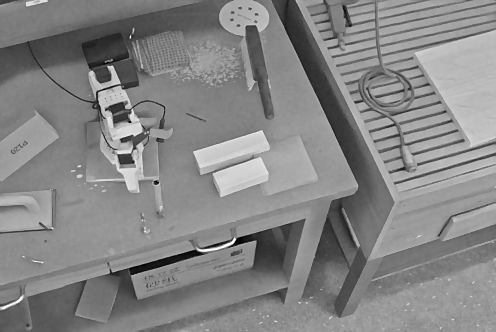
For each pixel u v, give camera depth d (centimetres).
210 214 153.2
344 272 239.3
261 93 160.8
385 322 231.0
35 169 156.7
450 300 235.7
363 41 180.3
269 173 158.5
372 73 172.4
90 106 165.6
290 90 170.4
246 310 231.2
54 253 147.0
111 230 150.3
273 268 219.6
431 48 176.8
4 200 143.9
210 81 170.6
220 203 154.6
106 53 170.4
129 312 210.4
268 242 223.9
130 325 208.5
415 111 169.1
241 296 214.6
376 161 161.6
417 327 230.6
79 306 209.6
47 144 159.9
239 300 214.6
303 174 158.7
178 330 226.8
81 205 152.8
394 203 157.1
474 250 245.2
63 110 164.8
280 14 198.2
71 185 155.1
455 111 167.4
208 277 214.5
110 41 172.3
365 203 174.9
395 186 158.7
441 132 166.4
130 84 167.4
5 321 206.8
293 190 157.0
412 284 238.1
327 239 245.1
